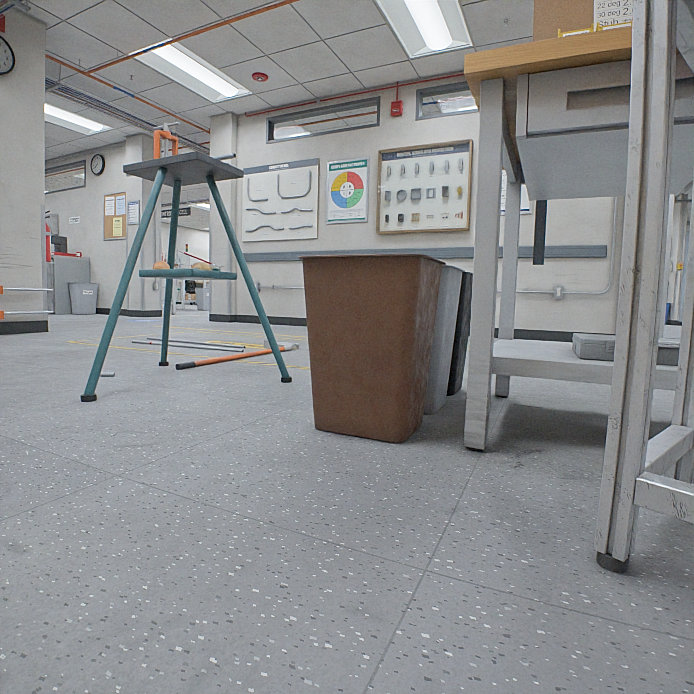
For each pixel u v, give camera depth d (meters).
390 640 0.437
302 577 0.537
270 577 0.535
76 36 3.608
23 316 3.476
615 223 3.666
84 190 6.768
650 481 0.518
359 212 4.729
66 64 3.867
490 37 3.561
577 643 0.431
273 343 1.758
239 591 0.506
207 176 1.671
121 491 0.754
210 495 0.754
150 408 1.313
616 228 3.692
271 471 0.869
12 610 0.450
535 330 4.049
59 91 4.239
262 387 1.667
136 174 1.670
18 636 0.414
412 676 0.392
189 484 0.795
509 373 1.057
